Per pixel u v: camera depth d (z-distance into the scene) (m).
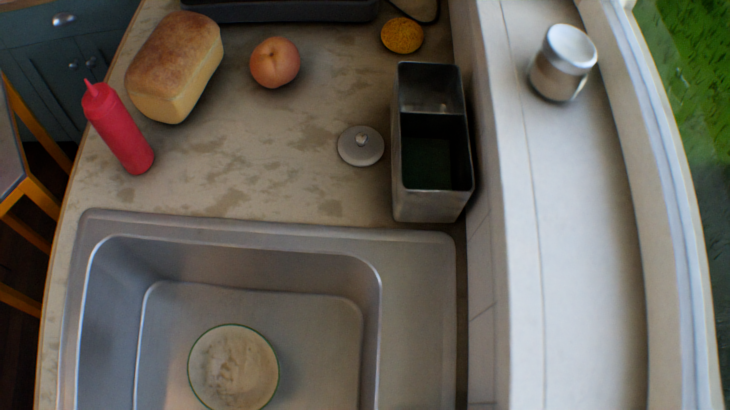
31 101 1.336
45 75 1.222
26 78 1.210
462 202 0.571
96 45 1.113
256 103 0.711
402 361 0.553
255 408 0.641
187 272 0.729
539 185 0.403
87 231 0.608
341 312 0.768
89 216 0.618
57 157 1.070
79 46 1.107
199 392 0.645
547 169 0.411
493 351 0.461
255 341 0.703
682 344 0.287
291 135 0.688
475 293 0.558
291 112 0.706
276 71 0.669
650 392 0.315
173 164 0.662
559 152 0.419
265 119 0.699
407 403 0.531
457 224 0.636
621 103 0.422
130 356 0.692
